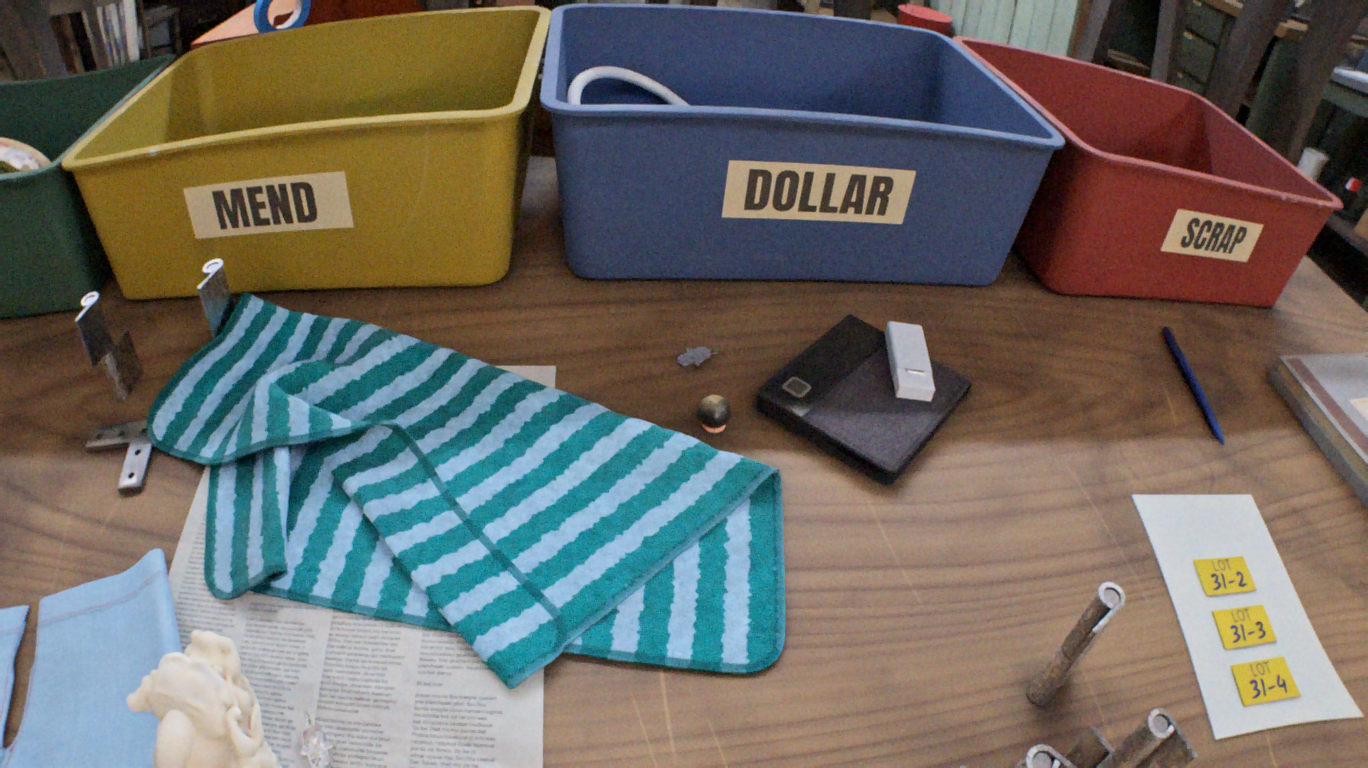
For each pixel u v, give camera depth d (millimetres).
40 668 313
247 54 651
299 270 551
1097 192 554
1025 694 364
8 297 514
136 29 2783
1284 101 1150
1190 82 3374
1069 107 767
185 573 378
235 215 508
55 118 633
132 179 469
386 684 350
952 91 693
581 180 528
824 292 604
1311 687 353
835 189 549
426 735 333
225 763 228
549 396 479
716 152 521
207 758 222
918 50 725
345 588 384
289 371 456
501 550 408
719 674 370
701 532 426
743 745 344
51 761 276
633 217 553
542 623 377
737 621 389
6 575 353
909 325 535
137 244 511
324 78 681
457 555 400
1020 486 470
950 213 570
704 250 579
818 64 730
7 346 506
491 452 457
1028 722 352
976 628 394
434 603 379
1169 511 457
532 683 359
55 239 487
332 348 502
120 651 329
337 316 549
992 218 575
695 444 461
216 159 473
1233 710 346
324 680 346
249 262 540
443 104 714
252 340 487
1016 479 474
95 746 281
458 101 713
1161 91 758
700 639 381
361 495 419
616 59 711
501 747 333
